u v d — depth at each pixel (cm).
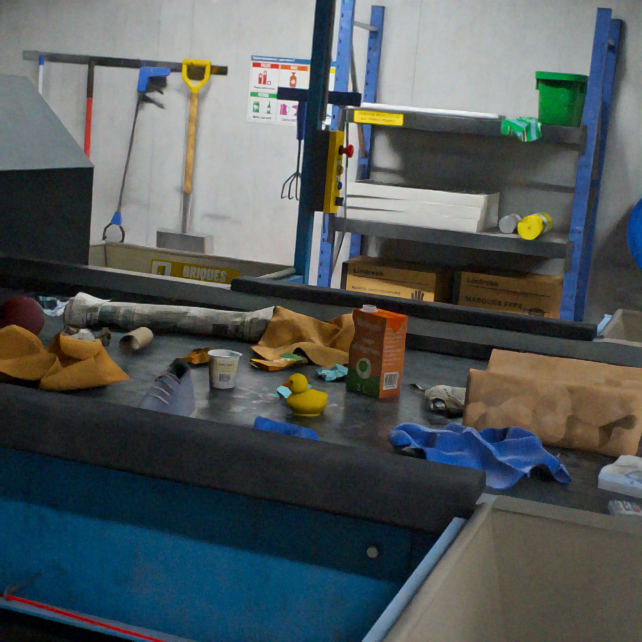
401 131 510.5
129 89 550.9
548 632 142.5
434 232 465.6
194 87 532.2
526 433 193.2
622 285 488.4
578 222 446.5
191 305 299.6
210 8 532.0
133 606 171.0
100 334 261.5
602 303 492.1
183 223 542.5
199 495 164.9
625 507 169.4
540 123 446.6
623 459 191.9
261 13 524.3
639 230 476.2
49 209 319.4
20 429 165.7
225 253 546.1
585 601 141.7
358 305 287.4
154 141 550.3
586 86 467.0
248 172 536.7
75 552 173.0
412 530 151.4
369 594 158.3
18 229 323.5
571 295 454.9
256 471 154.4
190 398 196.0
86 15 553.0
